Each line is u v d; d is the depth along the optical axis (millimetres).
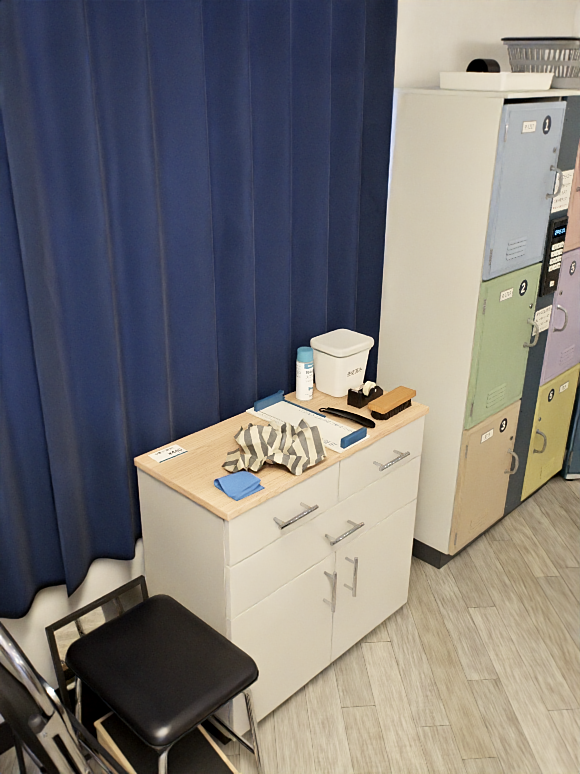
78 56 1582
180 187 1906
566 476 3471
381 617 2508
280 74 2017
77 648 1837
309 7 2052
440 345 2571
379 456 2194
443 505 2768
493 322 2500
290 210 2173
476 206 2325
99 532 2073
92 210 1709
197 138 1862
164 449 2034
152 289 1895
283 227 2182
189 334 2066
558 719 2238
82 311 1812
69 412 1869
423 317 2587
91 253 1749
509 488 3033
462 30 2692
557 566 2920
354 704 2279
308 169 2222
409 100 2383
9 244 1618
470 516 2829
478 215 2329
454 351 2538
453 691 2332
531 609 2687
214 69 1908
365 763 2088
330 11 2060
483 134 2241
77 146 1655
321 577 2155
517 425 2905
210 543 1858
